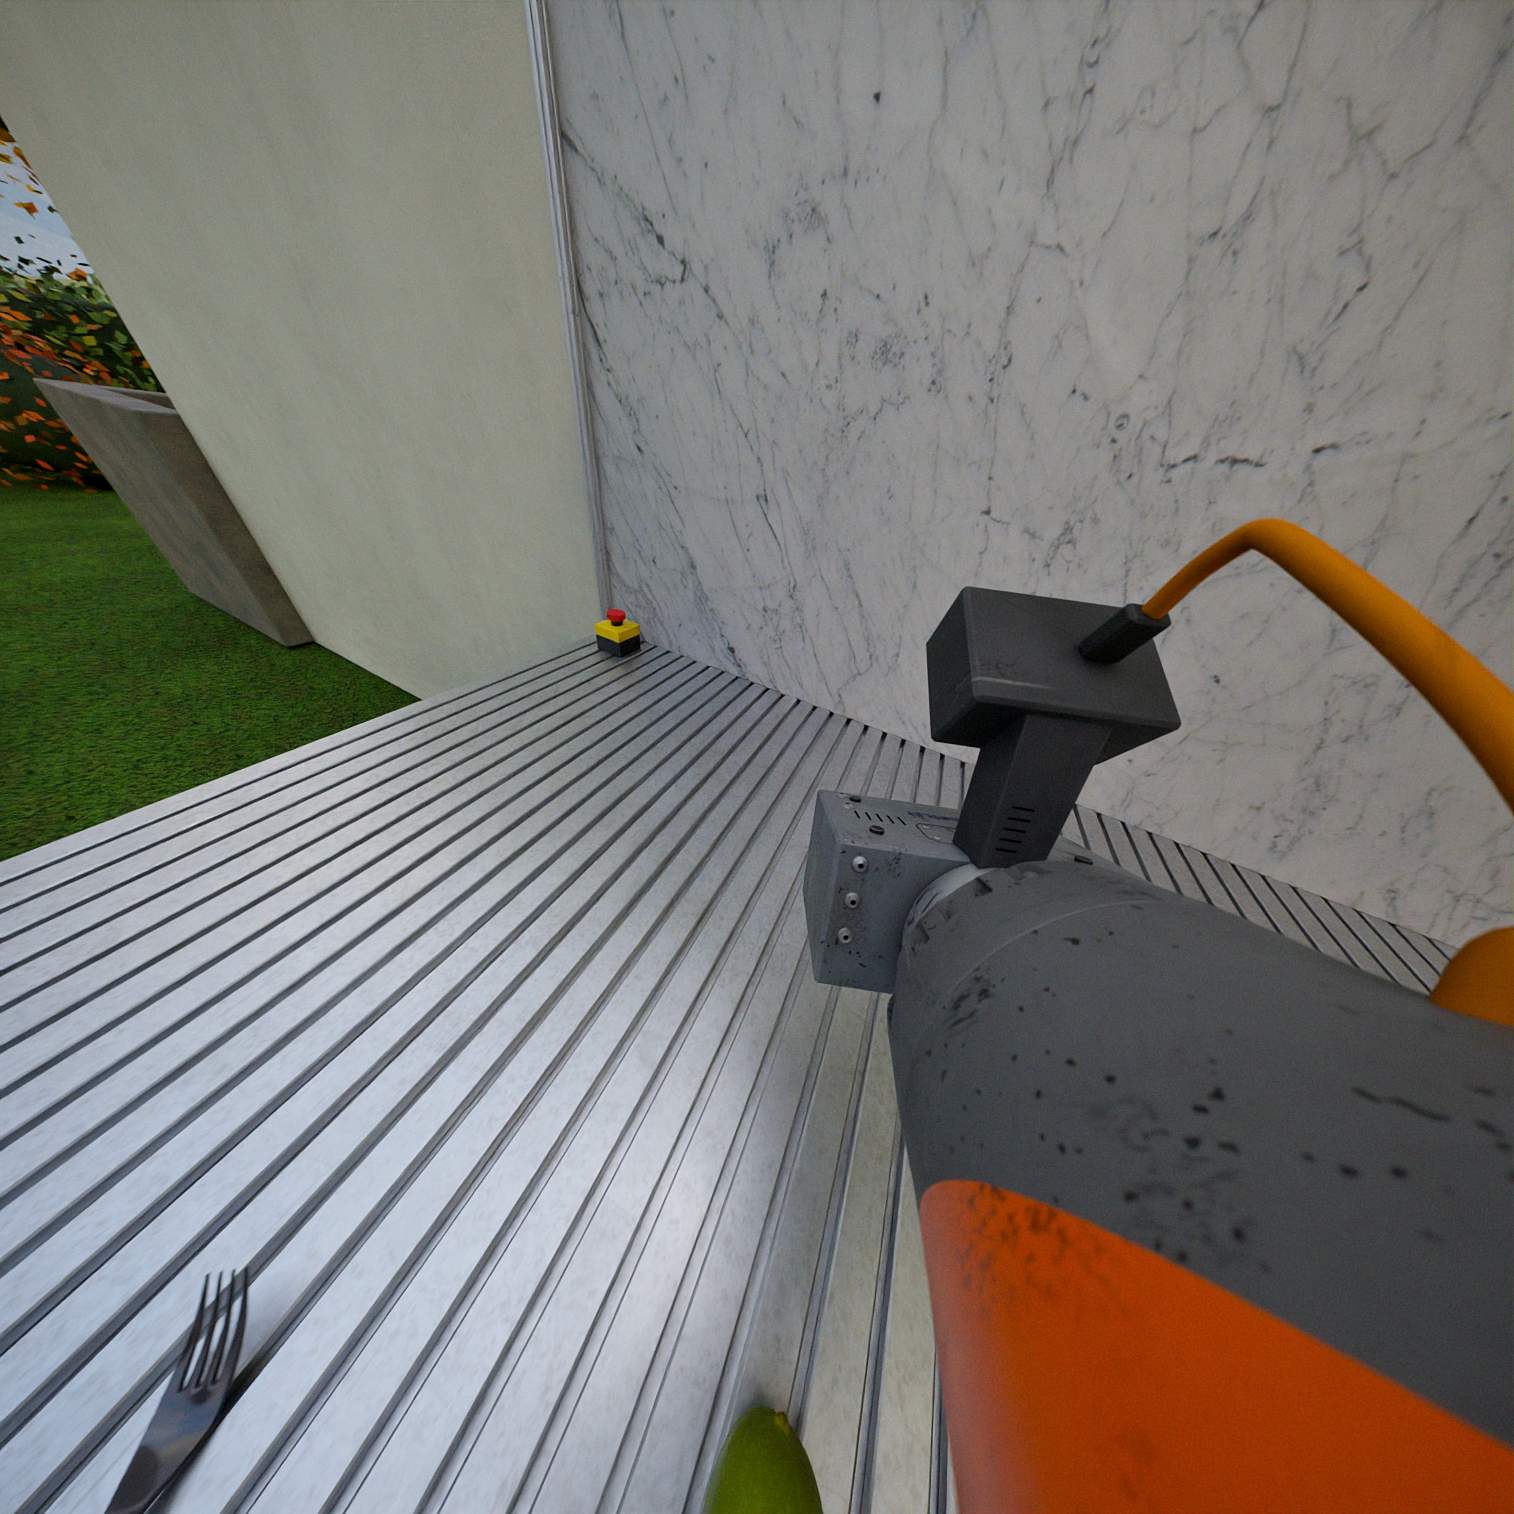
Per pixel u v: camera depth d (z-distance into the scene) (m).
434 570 1.228
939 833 0.167
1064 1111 0.054
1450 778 0.447
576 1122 0.280
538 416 0.796
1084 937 0.075
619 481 0.730
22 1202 0.216
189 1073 0.263
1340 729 0.467
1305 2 0.288
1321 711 0.467
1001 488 0.496
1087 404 0.430
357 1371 0.193
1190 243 0.356
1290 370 0.365
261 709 1.594
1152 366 0.398
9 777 1.202
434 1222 0.231
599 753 0.576
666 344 0.584
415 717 0.580
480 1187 0.243
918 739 0.718
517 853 0.433
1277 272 0.344
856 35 0.380
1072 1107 0.053
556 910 0.385
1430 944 0.518
